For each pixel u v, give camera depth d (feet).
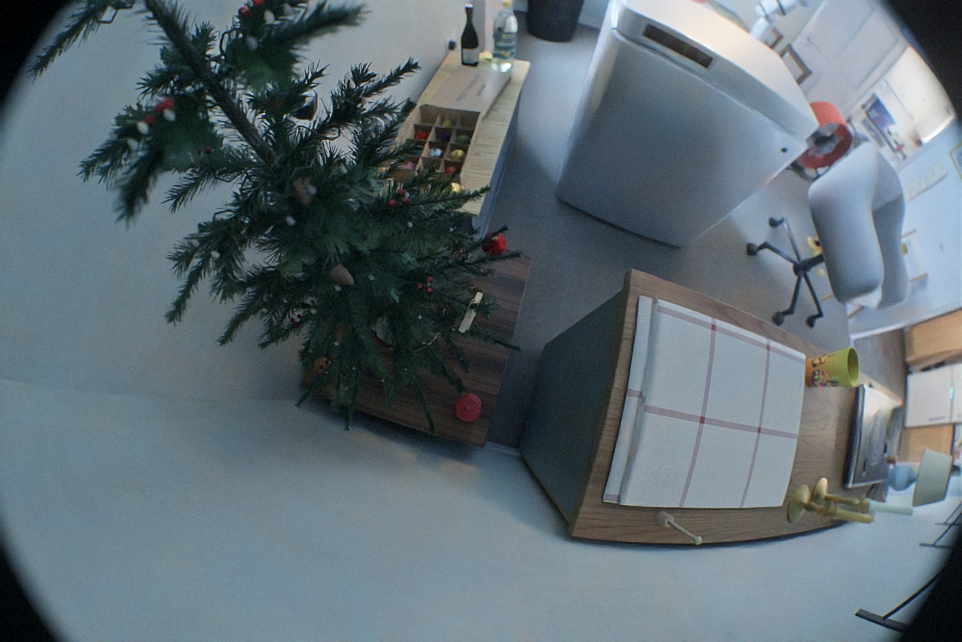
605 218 4.373
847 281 2.258
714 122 2.057
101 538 0.240
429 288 1.201
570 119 5.040
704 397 1.376
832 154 3.981
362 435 2.503
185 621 0.243
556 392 2.630
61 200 0.387
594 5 5.296
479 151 3.120
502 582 0.889
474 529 1.314
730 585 0.806
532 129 4.963
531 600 0.793
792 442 1.292
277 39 0.317
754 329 1.481
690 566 1.064
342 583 0.655
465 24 3.908
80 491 0.284
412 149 0.987
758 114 1.687
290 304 1.261
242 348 1.975
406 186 1.004
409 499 1.478
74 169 0.402
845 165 1.931
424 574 0.839
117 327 0.878
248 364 2.076
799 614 0.396
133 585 0.216
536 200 4.636
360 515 1.126
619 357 1.458
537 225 4.544
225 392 1.842
